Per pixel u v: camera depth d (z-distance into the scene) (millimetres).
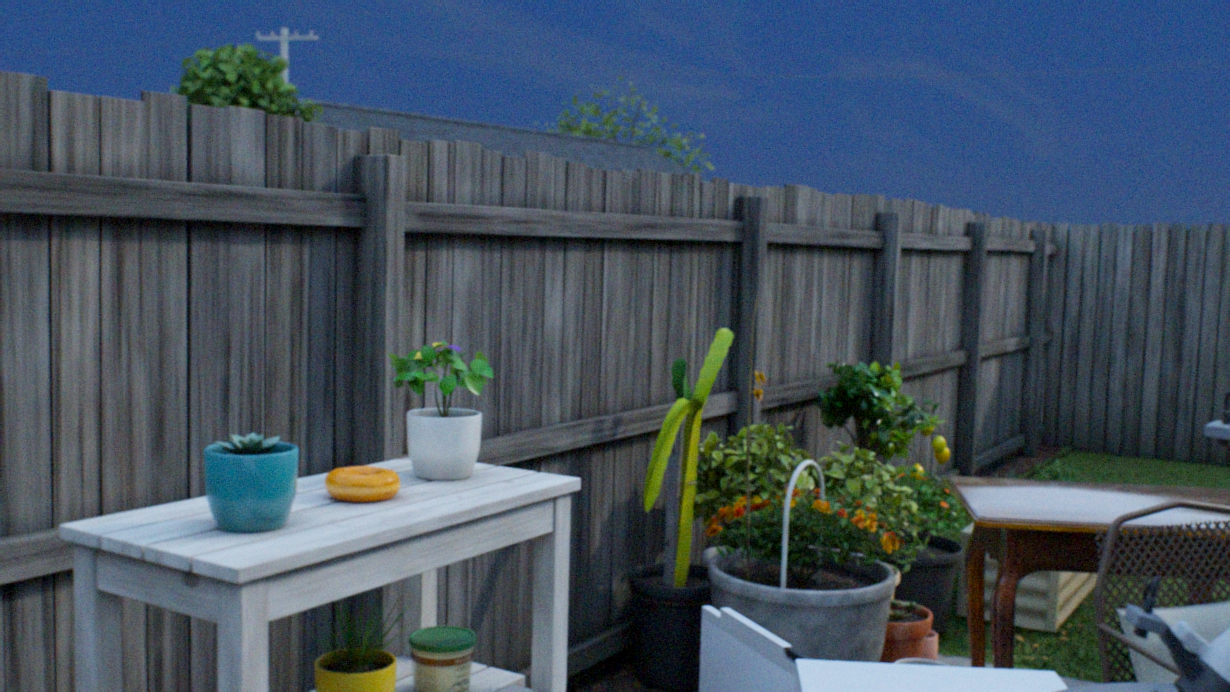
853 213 5366
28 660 2149
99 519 1506
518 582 3408
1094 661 4075
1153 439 8373
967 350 6883
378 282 2736
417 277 2964
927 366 6278
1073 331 8615
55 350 2155
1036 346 8140
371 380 2764
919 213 6138
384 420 2752
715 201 4253
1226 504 2901
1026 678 2057
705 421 4302
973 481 3114
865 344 5606
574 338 3561
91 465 2232
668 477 3768
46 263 2131
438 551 1611
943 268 6533
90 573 1464
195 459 2432
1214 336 8137
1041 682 2039
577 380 3590
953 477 3163
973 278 6843
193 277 2397
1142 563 2711
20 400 2107
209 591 1357
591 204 3591
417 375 1767
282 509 1475
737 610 3311
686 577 3883
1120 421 8483
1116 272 8441
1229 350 8091
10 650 2119
